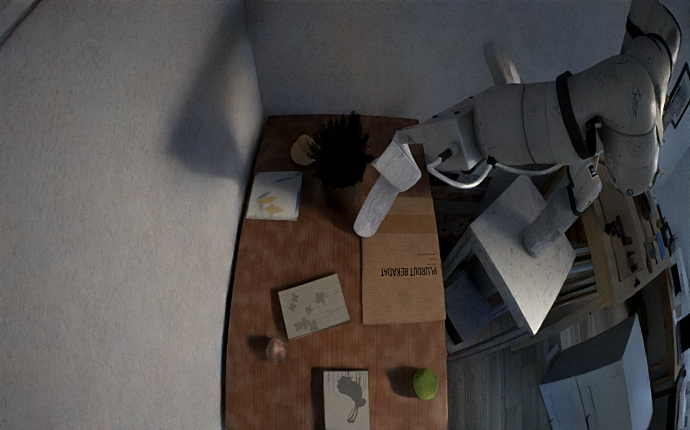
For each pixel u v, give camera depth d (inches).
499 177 45.74
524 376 47.44
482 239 26.91
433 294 24.47
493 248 26.48
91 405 3.57
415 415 19.29
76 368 3.42
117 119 7.75
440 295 24.44
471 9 22.58
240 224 28.25
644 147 3.23
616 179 4.90
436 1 22.60
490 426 42.46
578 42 20.70
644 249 24.34
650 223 27.44
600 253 26.24
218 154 21.80
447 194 48.11
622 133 3.94
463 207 50.12
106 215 7.50
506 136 8.41
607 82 3.86
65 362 2.77
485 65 28.25
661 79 2.47
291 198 28.28
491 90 9.02
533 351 50.25
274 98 33.11
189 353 15.10
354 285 24.73
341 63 29.61
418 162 31.76
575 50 21.92
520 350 50.73
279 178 29.14
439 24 24.85
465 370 49.42
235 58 22.65
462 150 9.67
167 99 12.50
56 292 3.22
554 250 26.64
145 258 11.11
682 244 24.62
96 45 4.57
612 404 19.87
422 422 18.95
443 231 54.47
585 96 4.87
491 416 43.67
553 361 48.21
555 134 6.51
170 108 13.07
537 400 43.80
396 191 21.57
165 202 13.56
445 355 21.92
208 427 15.07
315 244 26.34
